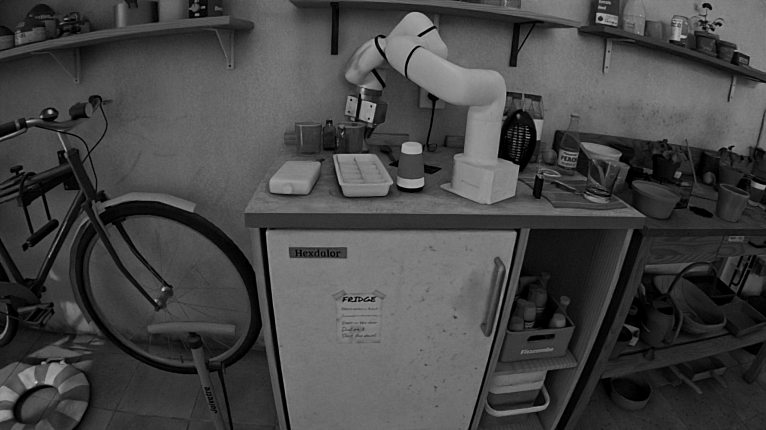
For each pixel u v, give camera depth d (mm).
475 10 998
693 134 1433
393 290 909
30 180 944
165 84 1206
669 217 979
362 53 1030
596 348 1138
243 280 1139
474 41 1239
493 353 1033
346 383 1025
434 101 1255
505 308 970
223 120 1282
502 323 990
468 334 987
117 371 1444
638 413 1350
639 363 1211
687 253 1003
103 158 1286
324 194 882
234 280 1548
